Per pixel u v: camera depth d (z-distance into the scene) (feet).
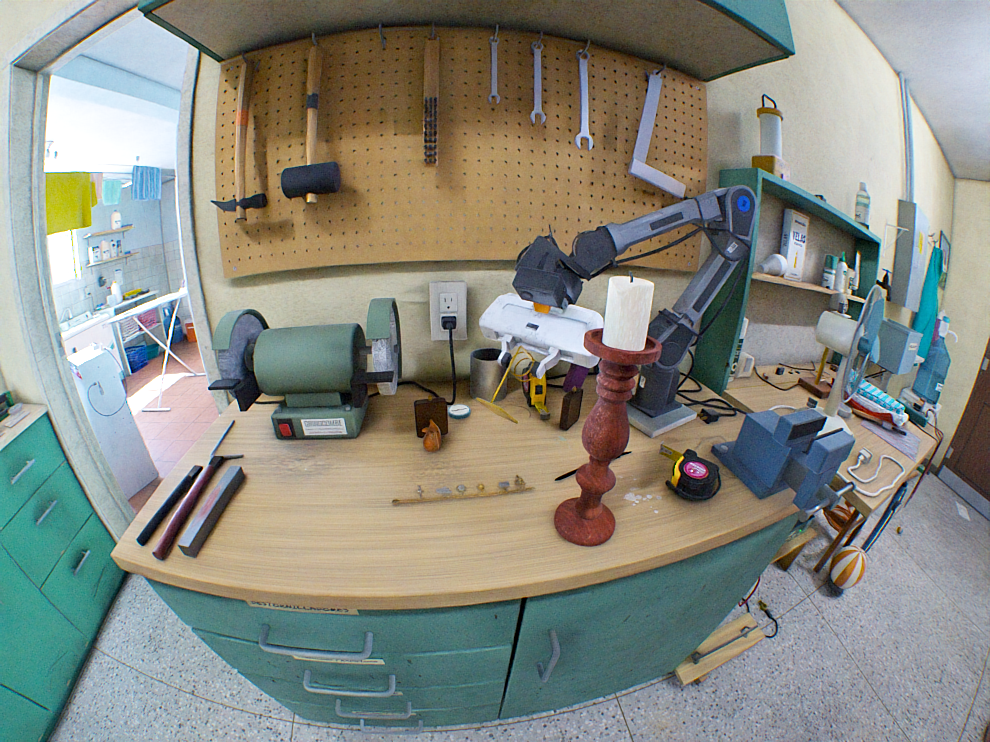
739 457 1.482
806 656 2.066
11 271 1.196
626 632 1.529
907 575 2.122
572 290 1.741
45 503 1.616
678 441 1.753
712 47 1.237
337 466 1.559
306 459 1.590
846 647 1.844
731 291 1.592
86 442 2.455
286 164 1.676
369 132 1.687
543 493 1.429
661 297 2.443
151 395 7.992
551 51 1.582
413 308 2.239
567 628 1.361
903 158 1.953
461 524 1.268
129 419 4.328
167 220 11.723
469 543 1.182
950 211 2.428
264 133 1.563
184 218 1.681
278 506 1.278
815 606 2.637
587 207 2.040
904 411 1.760
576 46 1.573
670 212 1.527
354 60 1.471
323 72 1.470
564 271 1.772
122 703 1.228
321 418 1.700
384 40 1.438
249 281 1.985
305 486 1.411
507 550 1.153
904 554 2.489
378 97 1.603
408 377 2.433
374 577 1.023
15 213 1.031
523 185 1.941
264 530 1.147
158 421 6.723
